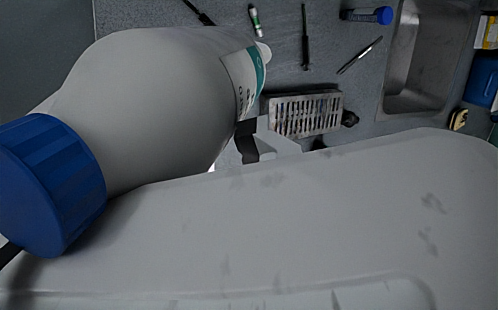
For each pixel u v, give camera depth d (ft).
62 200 0.165
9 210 0.173
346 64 1.942
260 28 1.497
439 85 2.888
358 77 2.052
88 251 0.202
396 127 2.579
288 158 0.226
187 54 0.285
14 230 0.185
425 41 2.930
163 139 0.257
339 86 2.000
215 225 0.185
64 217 0.165
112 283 0.167
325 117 1.913
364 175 0.178
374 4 1.826
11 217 0.177
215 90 0.303
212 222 0.189
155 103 0.249
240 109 0.403
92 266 0.186
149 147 0.248
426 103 3.008
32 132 0.168
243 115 0.452
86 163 0.188
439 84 2.886
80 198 0.179
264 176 0.212
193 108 0.277
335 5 1.688
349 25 1.806
